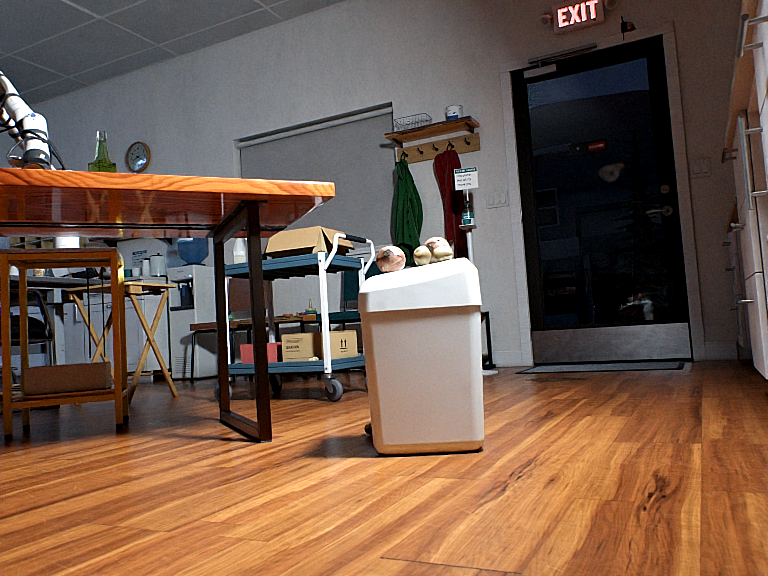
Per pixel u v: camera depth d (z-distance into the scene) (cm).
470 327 150.8
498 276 453.7
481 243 460.2
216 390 316.0
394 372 151.6
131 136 625.1
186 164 591.3
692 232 397.2
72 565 88.9
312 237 300.9
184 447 185.0
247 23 547.6
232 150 567.2
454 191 463.6
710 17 398.0
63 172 161.0
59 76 629.1
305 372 298.1
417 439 150.5
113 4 504.1
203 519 108.0
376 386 152.2
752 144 177.6
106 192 168.8
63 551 95.4
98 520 111.5
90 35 551.3
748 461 124.8
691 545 81.7
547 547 84.2
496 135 457.9
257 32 559.0
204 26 548.0
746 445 139.6
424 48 485.8
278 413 254.7
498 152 456.8
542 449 149.3
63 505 124.1
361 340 501.9
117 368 237.7
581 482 116.8
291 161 548.3
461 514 101.5
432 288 151.5
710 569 73.7
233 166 566.1
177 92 599.5
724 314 389.0
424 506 107.4
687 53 403.2
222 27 551.8
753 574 71.5
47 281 363.8
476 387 150.6
